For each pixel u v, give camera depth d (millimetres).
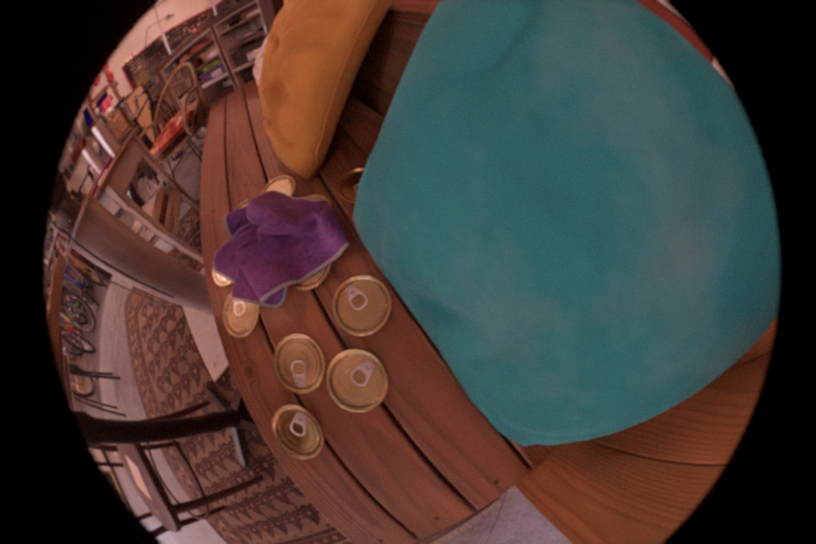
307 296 302
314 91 242
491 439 234
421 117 139
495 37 77
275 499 441
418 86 134
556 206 100
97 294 647
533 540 357
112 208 234
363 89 470
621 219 73
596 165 74
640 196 62
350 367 269
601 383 96
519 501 465
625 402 87
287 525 390
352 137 426
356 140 420
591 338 98
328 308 297
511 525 417
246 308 292
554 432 133
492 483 208
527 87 79
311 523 415
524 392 145
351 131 431
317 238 324
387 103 431
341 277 313
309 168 347
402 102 155
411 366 272
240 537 277
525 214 111
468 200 135
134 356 556
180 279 453
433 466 237
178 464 384
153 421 177
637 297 75
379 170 202
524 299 128
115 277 734
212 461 456
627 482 76
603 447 152
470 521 443
